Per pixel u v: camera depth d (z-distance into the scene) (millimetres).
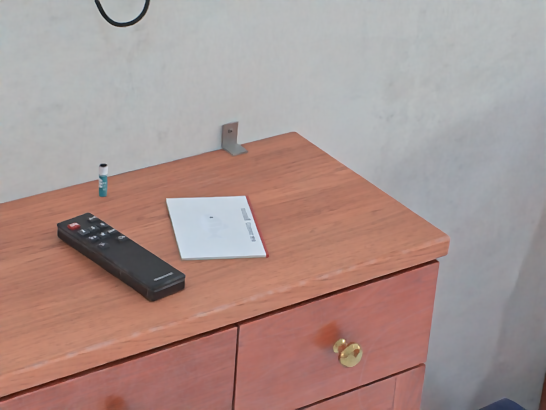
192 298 1801
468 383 2714
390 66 2268
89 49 1950
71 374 1702
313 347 1911
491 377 2746
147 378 1770
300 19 2129
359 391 2000
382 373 2010
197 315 1774
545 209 2627
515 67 2427
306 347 1903
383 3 2206
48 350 1690
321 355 1926
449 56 2330
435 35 2294
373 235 1959
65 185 2020
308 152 2148
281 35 2122
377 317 1956
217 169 2086
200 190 2031
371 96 2272
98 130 2012
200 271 1855
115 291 1803
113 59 1977
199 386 1824
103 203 1983
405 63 2283
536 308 2734
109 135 2026
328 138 2259
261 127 2174
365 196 2048
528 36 2413
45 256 1860
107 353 1717
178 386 1804
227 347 1823
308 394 1944
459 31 2320
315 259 1898
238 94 2123
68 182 2021
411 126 2349
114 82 1994
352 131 2281
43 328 1726
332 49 2187
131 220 1950
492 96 2425
